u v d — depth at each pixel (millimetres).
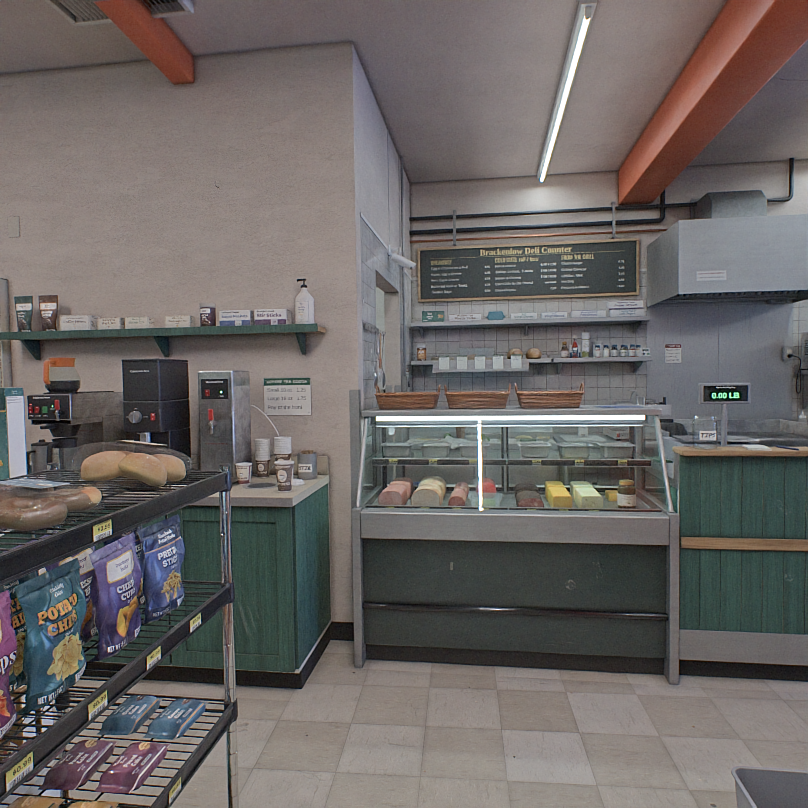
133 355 3323
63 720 813
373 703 2593
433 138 4355
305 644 2763
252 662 2673
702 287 4245
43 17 2840
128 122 3268
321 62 3107
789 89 3679
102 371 3353
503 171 5082
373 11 2832
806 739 2294
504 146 4527
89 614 1056
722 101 3188
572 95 3716
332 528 3207
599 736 2333
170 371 2911
